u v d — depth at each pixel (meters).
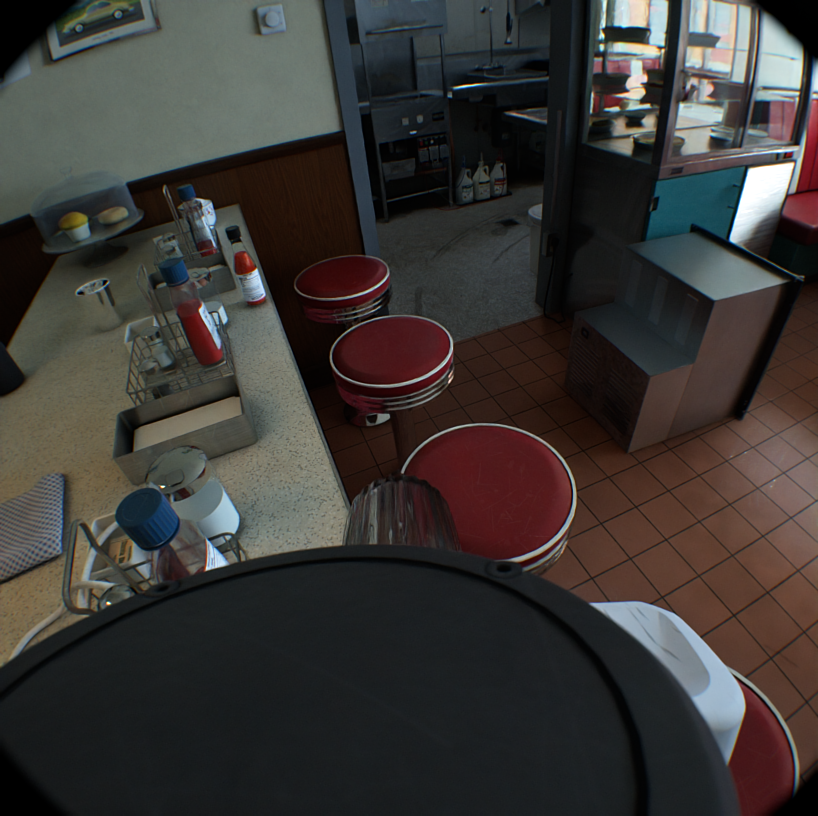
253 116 1.496
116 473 0.674
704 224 1.908
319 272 1.698
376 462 1.870
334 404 2.166
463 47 3.777
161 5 1.189
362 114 3.457
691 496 1.601
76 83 1.225
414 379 1.185
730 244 1.650
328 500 0.600
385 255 3.356
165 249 1.120
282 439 0.694
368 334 1.351
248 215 1.692
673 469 1.697
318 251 1.880
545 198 2.249
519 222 3.591
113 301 0.999
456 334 2.502
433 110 3.419
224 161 1.534
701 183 1.761
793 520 1.474
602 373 1.790
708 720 0.101
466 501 0.882
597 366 1.810
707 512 1.545
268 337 0.915
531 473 0.915
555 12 1.701
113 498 0.637
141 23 1.190
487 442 0.987
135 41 1.224
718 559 1.413
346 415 2.082
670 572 1.404
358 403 1.245
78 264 1.391
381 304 1.643
